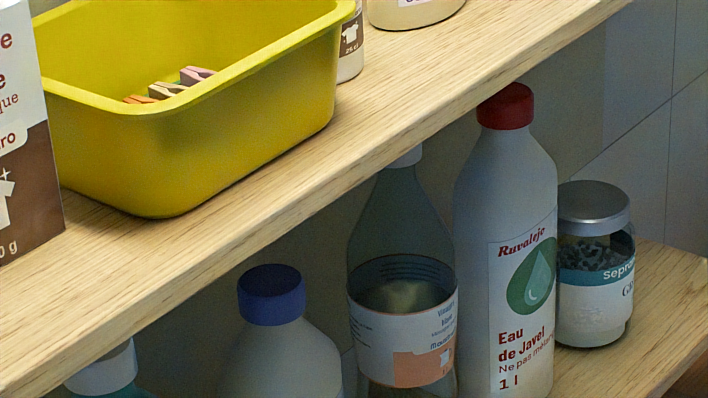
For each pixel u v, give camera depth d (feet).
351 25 2.874
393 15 3.097
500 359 3.796
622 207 4.038
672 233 5.467
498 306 3.717
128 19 2.827
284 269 3.090
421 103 2.827
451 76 2.921
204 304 3.456
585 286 4.067
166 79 2.927
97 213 2.538
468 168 3.640
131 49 2.846
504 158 3.594
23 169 2.380
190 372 3.483
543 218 3.706
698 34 5.182
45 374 2.189
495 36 3.074
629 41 4.786
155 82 2.796
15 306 2.304
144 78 2.885
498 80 2.969
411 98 2.848
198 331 3.465
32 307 2.299
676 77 5.136
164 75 2.925
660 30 4.941
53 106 2.482
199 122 2.440
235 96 2.491
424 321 3.367
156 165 2.422
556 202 3.764
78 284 2.348
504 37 3.067
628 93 4.880
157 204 2.469
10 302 2.314
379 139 2.711
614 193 4.110
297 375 3.077
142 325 2.328
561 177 4.670
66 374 2.223
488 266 3.662
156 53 2.898
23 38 2.308
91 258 2.413
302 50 2.596
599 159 4.843
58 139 2.524
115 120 2.390
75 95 2.400
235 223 2.482
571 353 4.188
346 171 2.645
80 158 2.512
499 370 3.813
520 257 3.678
